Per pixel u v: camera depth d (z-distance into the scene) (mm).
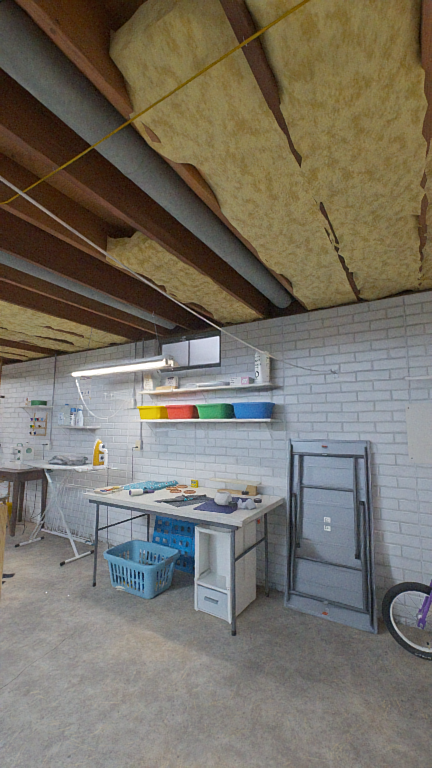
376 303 2471
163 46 869
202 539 2466
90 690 1636
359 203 1436
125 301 2616
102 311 2919
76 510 3986
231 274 2447
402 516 2242
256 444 2854
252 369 2950
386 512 2294
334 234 1692
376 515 2323
